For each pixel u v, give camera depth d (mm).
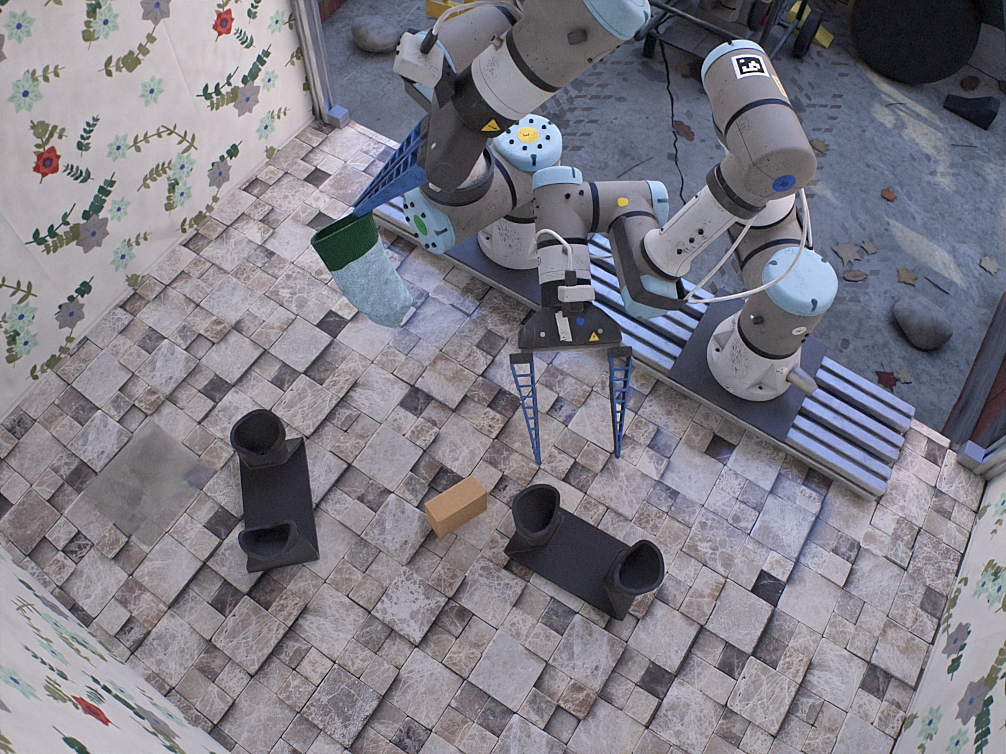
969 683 754
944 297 2276
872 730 845
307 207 1206
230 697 850
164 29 915
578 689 868
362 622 899
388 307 831
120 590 904
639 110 2624
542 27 531
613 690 868
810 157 675
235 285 1129
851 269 2312
